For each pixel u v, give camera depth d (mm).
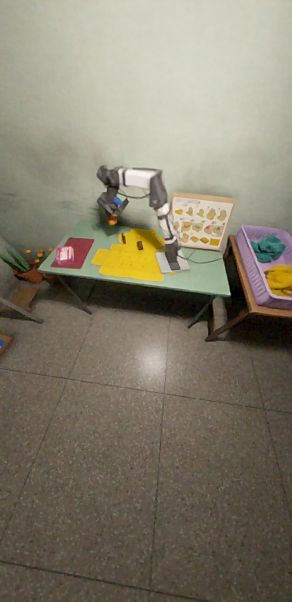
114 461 937
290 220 994
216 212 933
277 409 1142
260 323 1575
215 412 1110
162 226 752
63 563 729
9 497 835
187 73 575
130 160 829
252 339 1465
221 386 1212
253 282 829
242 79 570
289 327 1566
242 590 714
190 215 955
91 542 767
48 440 976
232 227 1090
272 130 670
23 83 647
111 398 1126
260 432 1057
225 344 1421
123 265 912
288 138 684
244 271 887
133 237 1090
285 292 747
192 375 1248
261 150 729
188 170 834
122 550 758
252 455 987
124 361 1283
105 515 817
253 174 812
